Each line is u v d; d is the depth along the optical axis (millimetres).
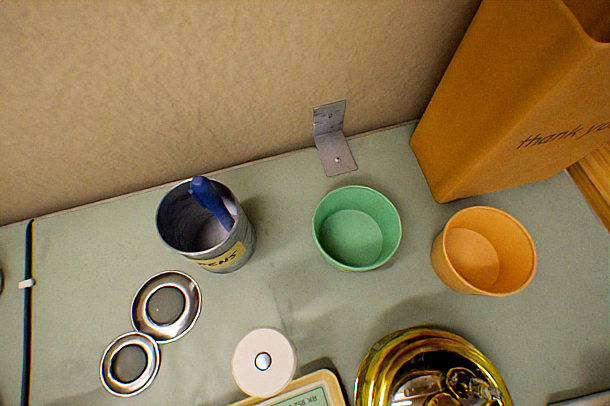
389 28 293
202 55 261
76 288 343
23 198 359
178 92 288
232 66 280
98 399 304
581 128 271
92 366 315
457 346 262
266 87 315
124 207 380
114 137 315
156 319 332
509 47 223
